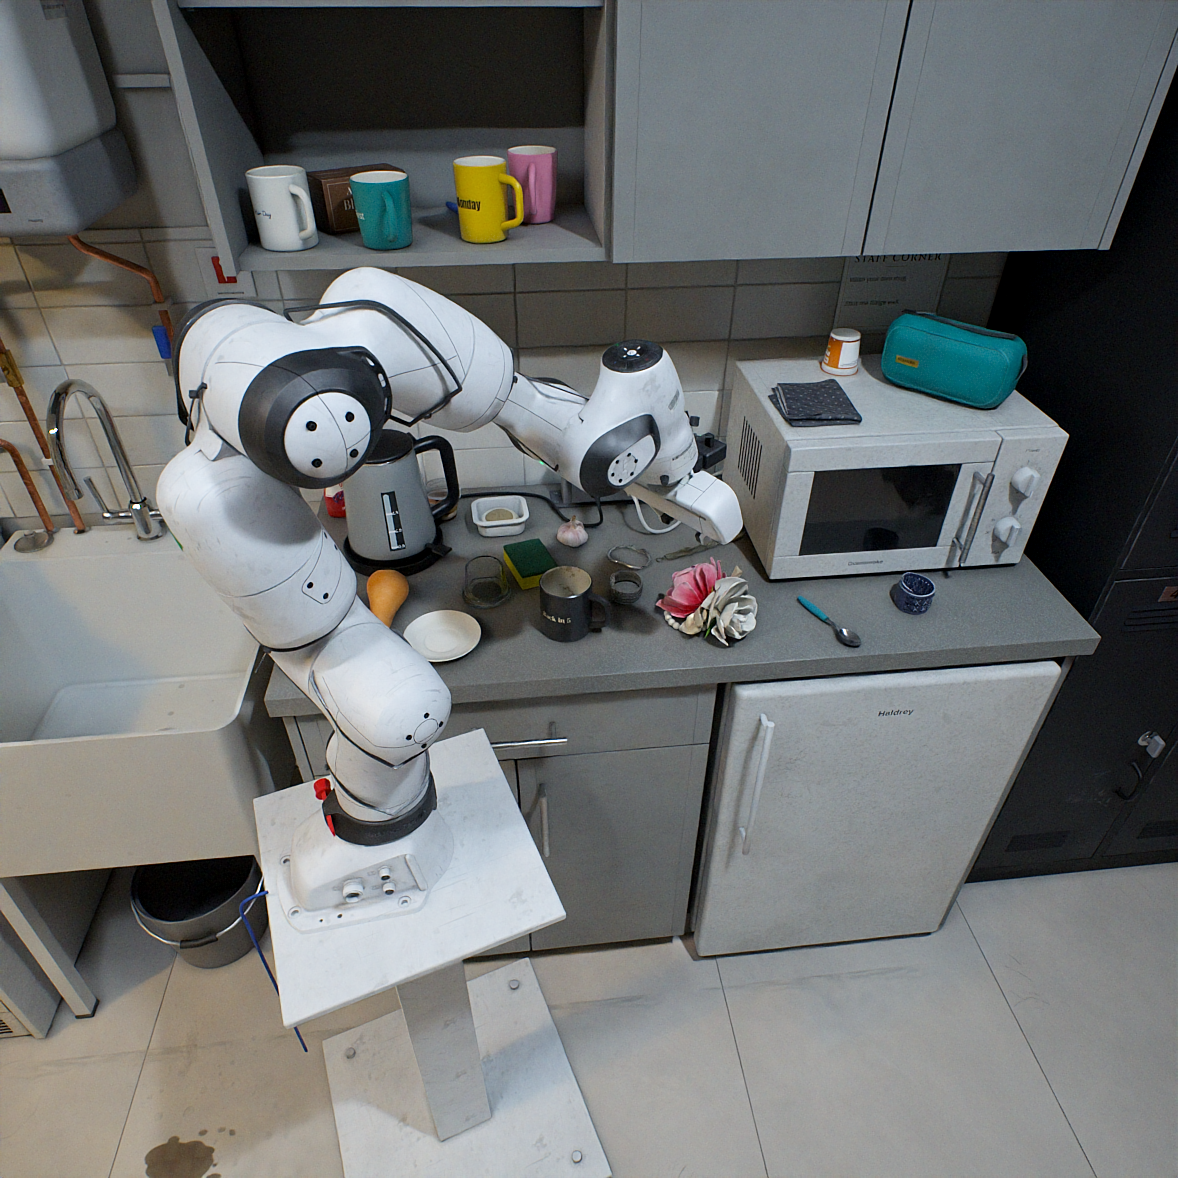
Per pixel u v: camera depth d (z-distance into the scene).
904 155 1.129
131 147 1.279
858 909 1.736
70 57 1.087
